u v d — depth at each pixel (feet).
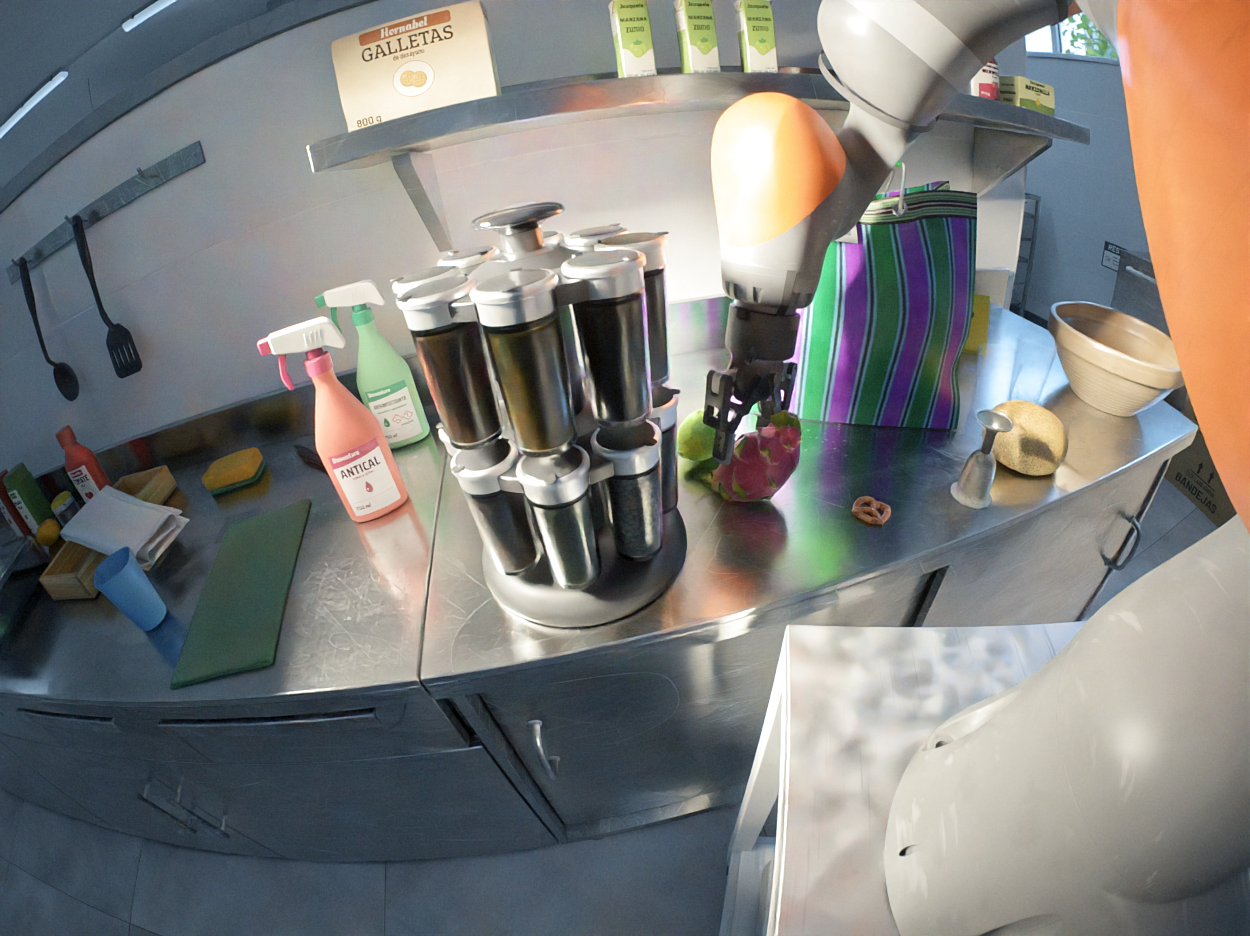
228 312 2.458
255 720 1.443
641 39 1.713
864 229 1.826
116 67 5.875
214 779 1.872
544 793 2.446
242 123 1.931
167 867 2.726
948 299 1.710
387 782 1.976
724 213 1.438
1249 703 0.200
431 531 1.967
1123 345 2.038
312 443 2.785
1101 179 5.516
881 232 1.778
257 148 2.028
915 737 0.967
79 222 1.788
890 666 1.139
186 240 2.173
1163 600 0.406
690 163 2.499
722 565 1.620
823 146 1.210
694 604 1.507
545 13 1.955
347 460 1.896
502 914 2.756
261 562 1.903
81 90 5.677
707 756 2.497
